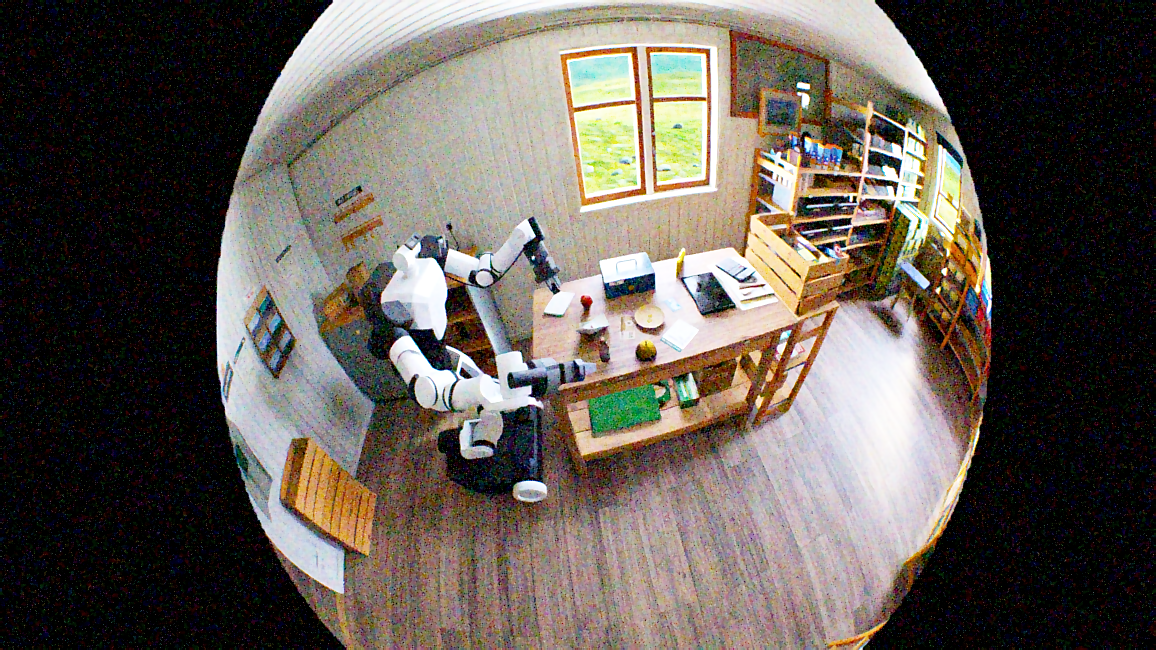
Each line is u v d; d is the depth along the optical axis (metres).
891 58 0.783
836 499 1.209
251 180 0.625
